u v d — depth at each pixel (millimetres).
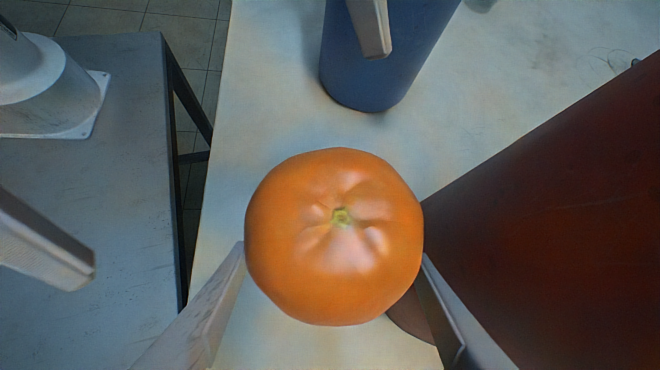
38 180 360
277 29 312
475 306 93
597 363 58
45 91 331
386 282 70
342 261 68
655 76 54
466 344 66
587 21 411
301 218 70
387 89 248
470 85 323
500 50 355
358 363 199
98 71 429
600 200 54
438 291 82
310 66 298
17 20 1130
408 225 75
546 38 380
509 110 317
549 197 66
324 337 202
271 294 75
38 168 366
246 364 189
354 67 229
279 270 68
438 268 113
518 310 75
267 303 205
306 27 320
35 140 379
